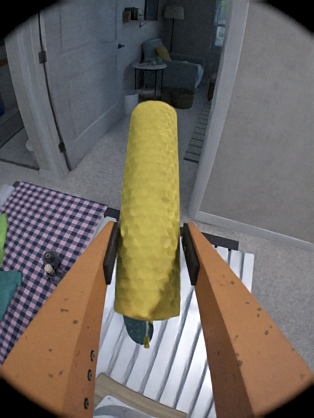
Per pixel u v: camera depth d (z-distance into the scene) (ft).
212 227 4.672
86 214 1.774
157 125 0.365
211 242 1.689
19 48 2.279
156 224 0.299
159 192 0.321
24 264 1.422
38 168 5.605
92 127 5.776
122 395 0.878
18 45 2.220
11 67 2.691
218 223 4.619
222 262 0.234
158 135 0.356
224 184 3.762
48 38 2.575
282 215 3.836
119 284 0.288
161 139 0.353
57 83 3.576
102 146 6.311
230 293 0.184
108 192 5.138
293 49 1.563
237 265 1.556
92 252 0.241
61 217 1.736
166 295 0.271
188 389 0.958
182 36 9.025
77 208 1.808
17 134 6.936
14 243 1.525
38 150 4.584
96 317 0.190
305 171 2.886
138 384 0.974
